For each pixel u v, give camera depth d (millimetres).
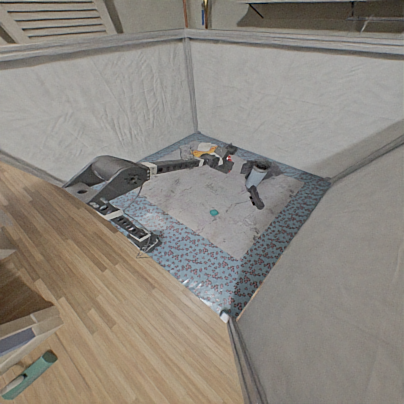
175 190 868
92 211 1659
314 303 310
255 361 312
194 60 779
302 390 208
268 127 855
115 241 1444
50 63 487
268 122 830
